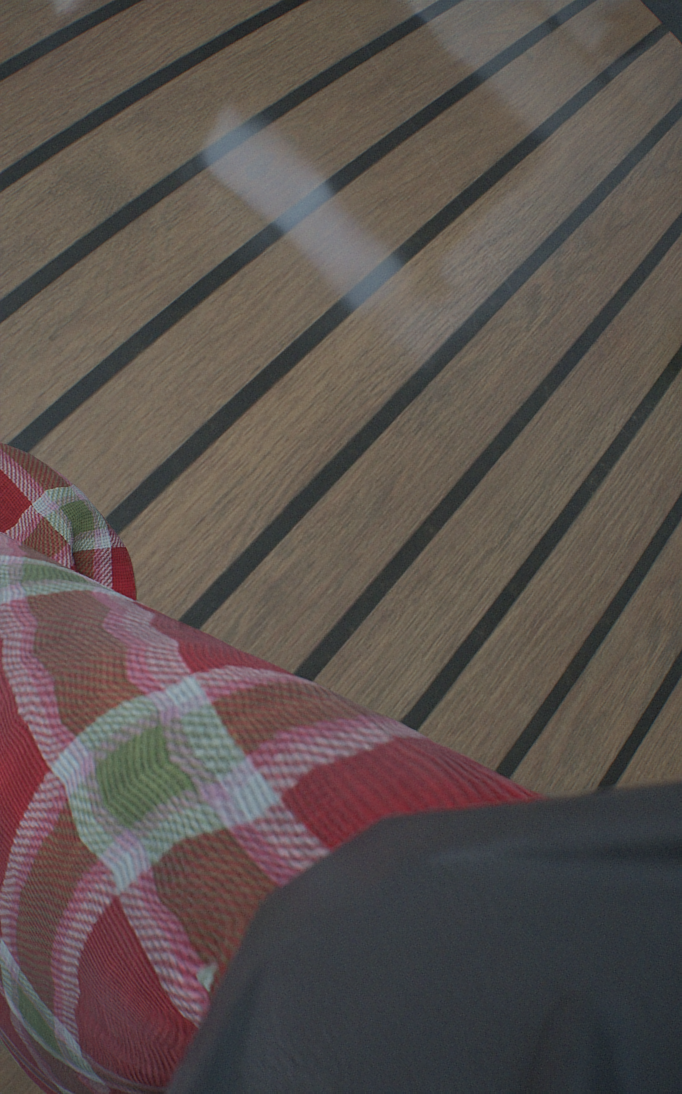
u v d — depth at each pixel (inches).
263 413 12.82
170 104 13.40
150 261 12.70
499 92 16.06
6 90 12.43
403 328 14.00
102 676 4.02
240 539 12.30
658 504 15.15
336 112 14.52
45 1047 4.85
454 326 14.37
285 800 2.96
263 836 2.94
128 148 12.96
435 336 14.19
